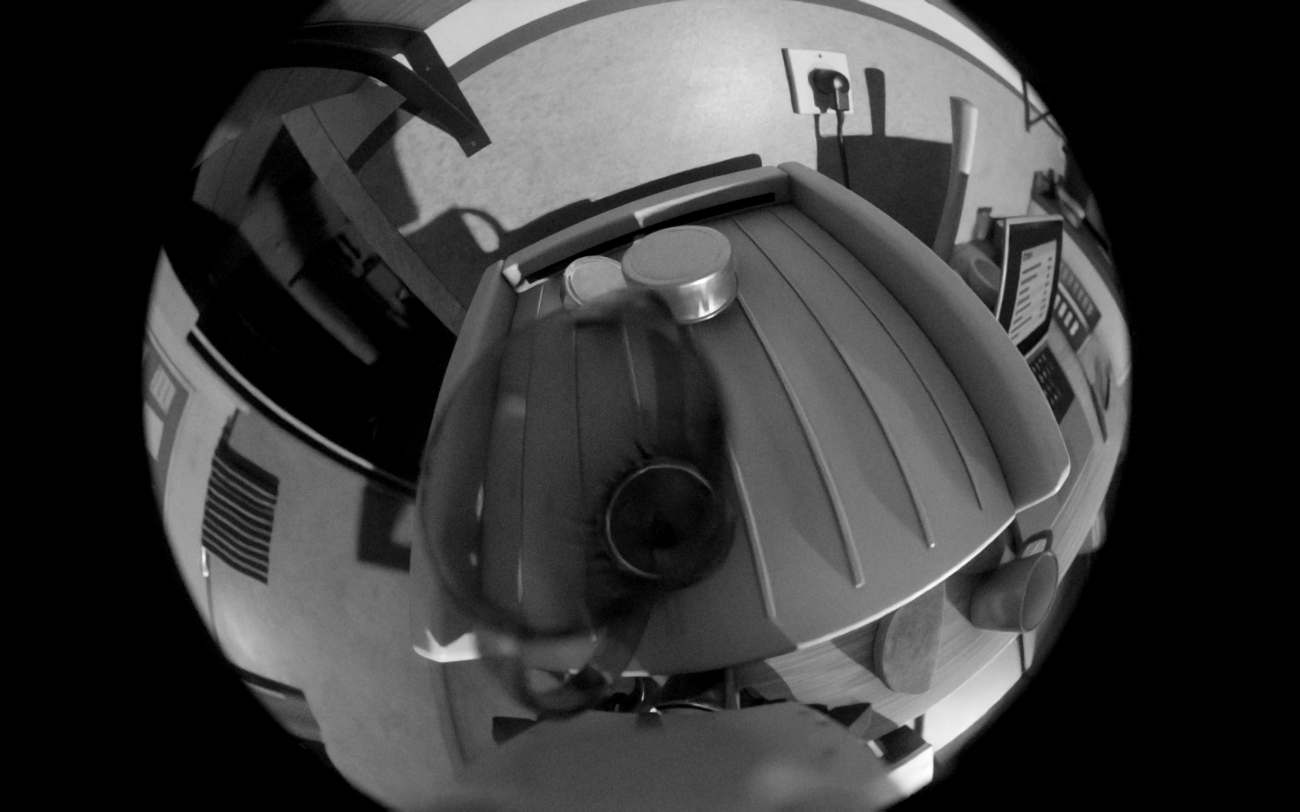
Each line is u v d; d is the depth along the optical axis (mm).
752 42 151
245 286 1545
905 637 124
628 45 160
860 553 91
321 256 1809
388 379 2427
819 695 139
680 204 240
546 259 267
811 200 205
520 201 283
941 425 101
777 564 103
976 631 84
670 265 162
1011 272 111
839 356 144
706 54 169
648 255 174
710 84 197
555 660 102
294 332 2835
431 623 95
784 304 176
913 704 75
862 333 145
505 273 271
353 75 76
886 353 133
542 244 270
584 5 115
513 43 137
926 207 291
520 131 219
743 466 132
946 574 65
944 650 98
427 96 129
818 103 194
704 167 277
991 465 76
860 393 129
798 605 90
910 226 327
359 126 143
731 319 183
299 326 3046
